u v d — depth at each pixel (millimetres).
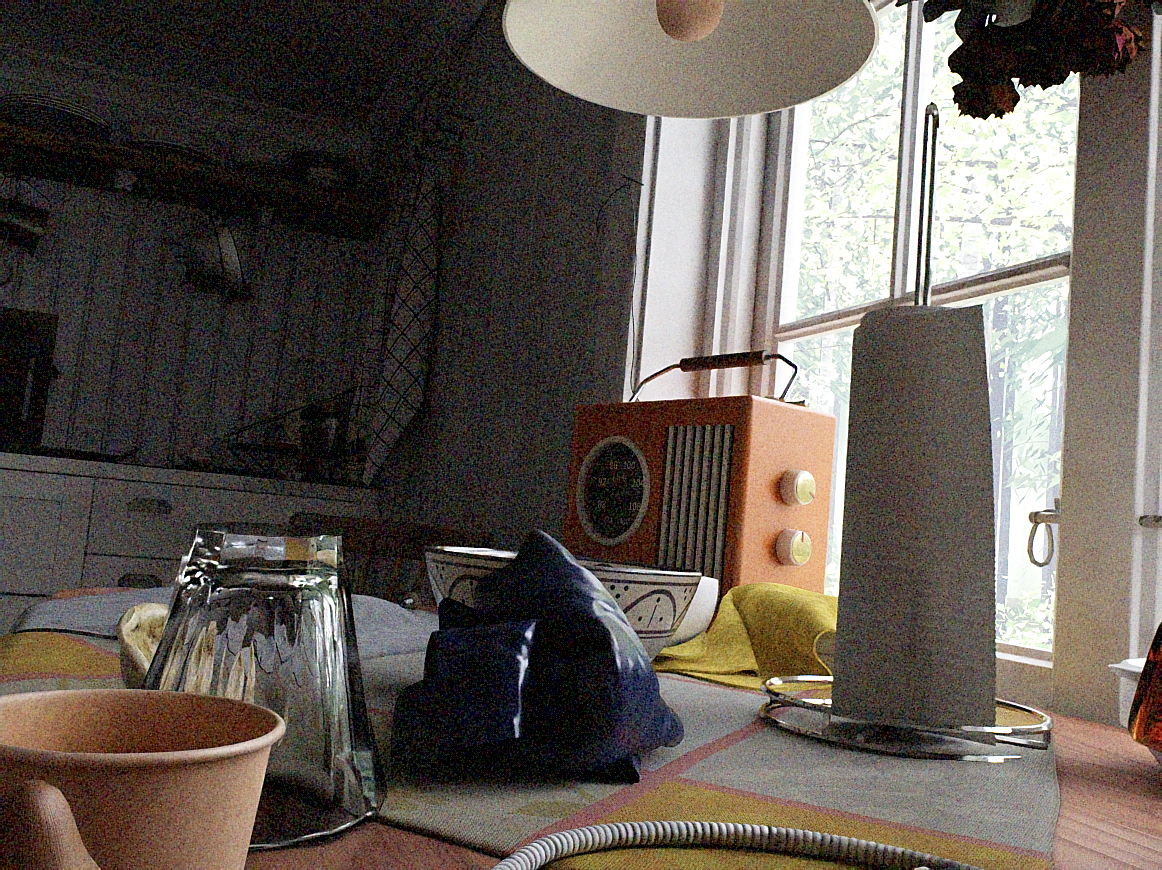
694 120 1300
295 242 3062
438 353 2173
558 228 1580
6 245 2764
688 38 774
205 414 2935
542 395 1556
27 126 2584
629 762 410
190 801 218
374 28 2450
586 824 338
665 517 1002
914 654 538
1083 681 725
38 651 543
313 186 2788
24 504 2223
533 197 1711
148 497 2311
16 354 2756
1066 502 756
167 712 275
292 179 2963
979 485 518
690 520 974
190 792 218
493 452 1745
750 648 764
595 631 391
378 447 2136
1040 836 375
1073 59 693
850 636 562
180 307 2925
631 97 896
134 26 2558
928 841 356
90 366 2827
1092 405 746
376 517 2508
